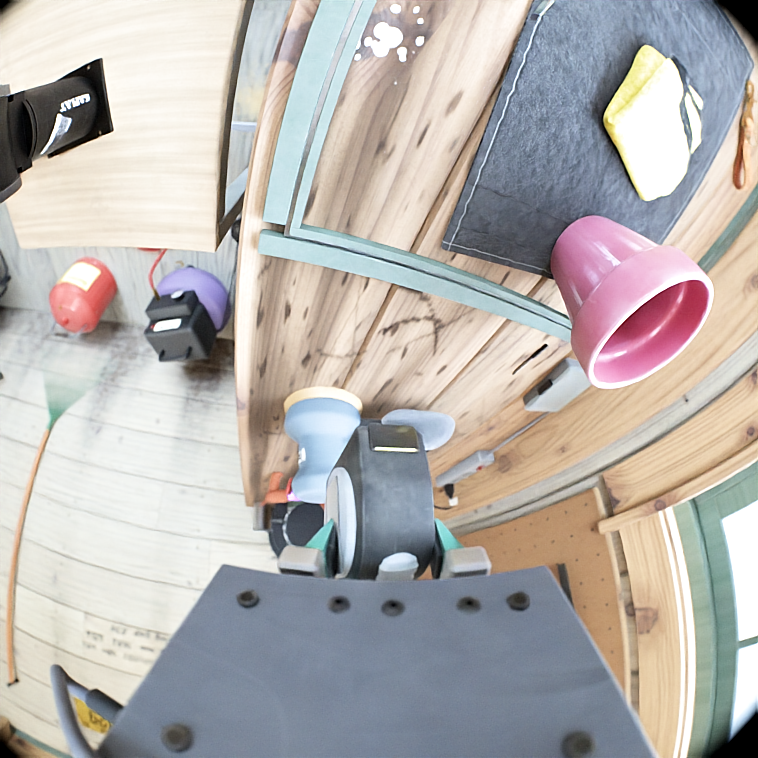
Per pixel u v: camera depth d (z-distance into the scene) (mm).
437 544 108
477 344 369
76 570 658
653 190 160
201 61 126
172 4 75
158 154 182
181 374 1343
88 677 411
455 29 104
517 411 534
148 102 140
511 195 206
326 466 381
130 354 1286
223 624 56
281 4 405
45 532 665
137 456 1042
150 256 1088
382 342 358
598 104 125
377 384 429
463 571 83
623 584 319
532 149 170
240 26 116
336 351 366
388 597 70
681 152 113
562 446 509
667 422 331
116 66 101
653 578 262
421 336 353
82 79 91
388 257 251
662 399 322
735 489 212
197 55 121
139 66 111
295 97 138
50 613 488
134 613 680
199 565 902
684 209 178
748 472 194
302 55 114
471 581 73
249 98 660
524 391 481
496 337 361
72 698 303
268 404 456
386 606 66
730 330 211
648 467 340
